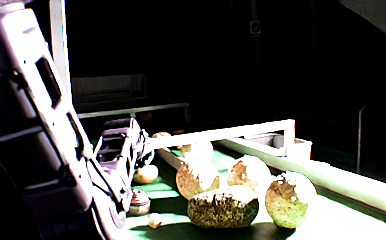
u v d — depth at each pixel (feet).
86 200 1.010
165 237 2.339
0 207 9.884
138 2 16.385
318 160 9.720
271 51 19.822
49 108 0.883
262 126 3.447
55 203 0.994
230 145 4.758
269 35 19.352
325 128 17.115
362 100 14.551
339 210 2.537
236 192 2.349
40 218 1.023
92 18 15.450
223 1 18.187
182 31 17.500
